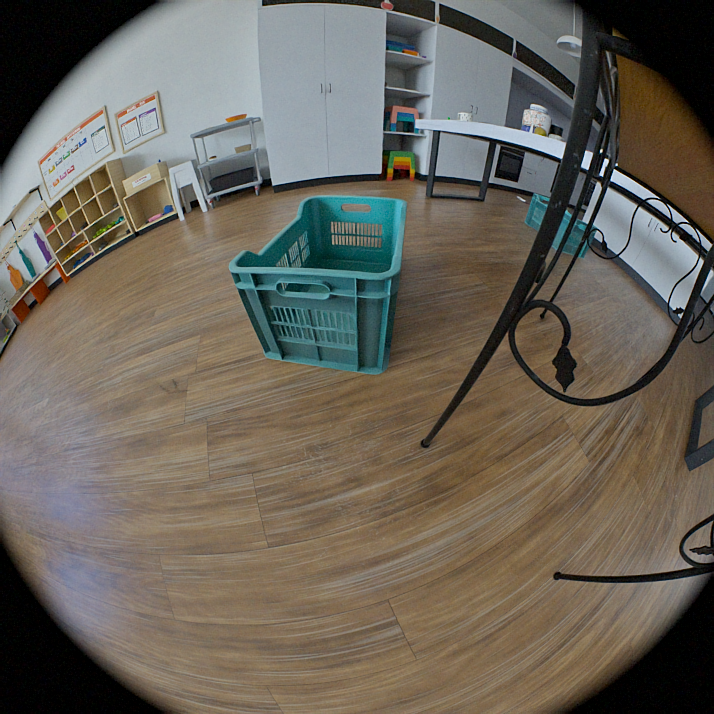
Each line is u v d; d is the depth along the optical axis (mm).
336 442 550
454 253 1152
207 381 644
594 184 2837
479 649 211
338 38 860
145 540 322
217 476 473
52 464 330
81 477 359
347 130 1727
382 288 469
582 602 214
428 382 659
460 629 257
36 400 469
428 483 487
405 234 1275
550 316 867
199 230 1527
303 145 1730
